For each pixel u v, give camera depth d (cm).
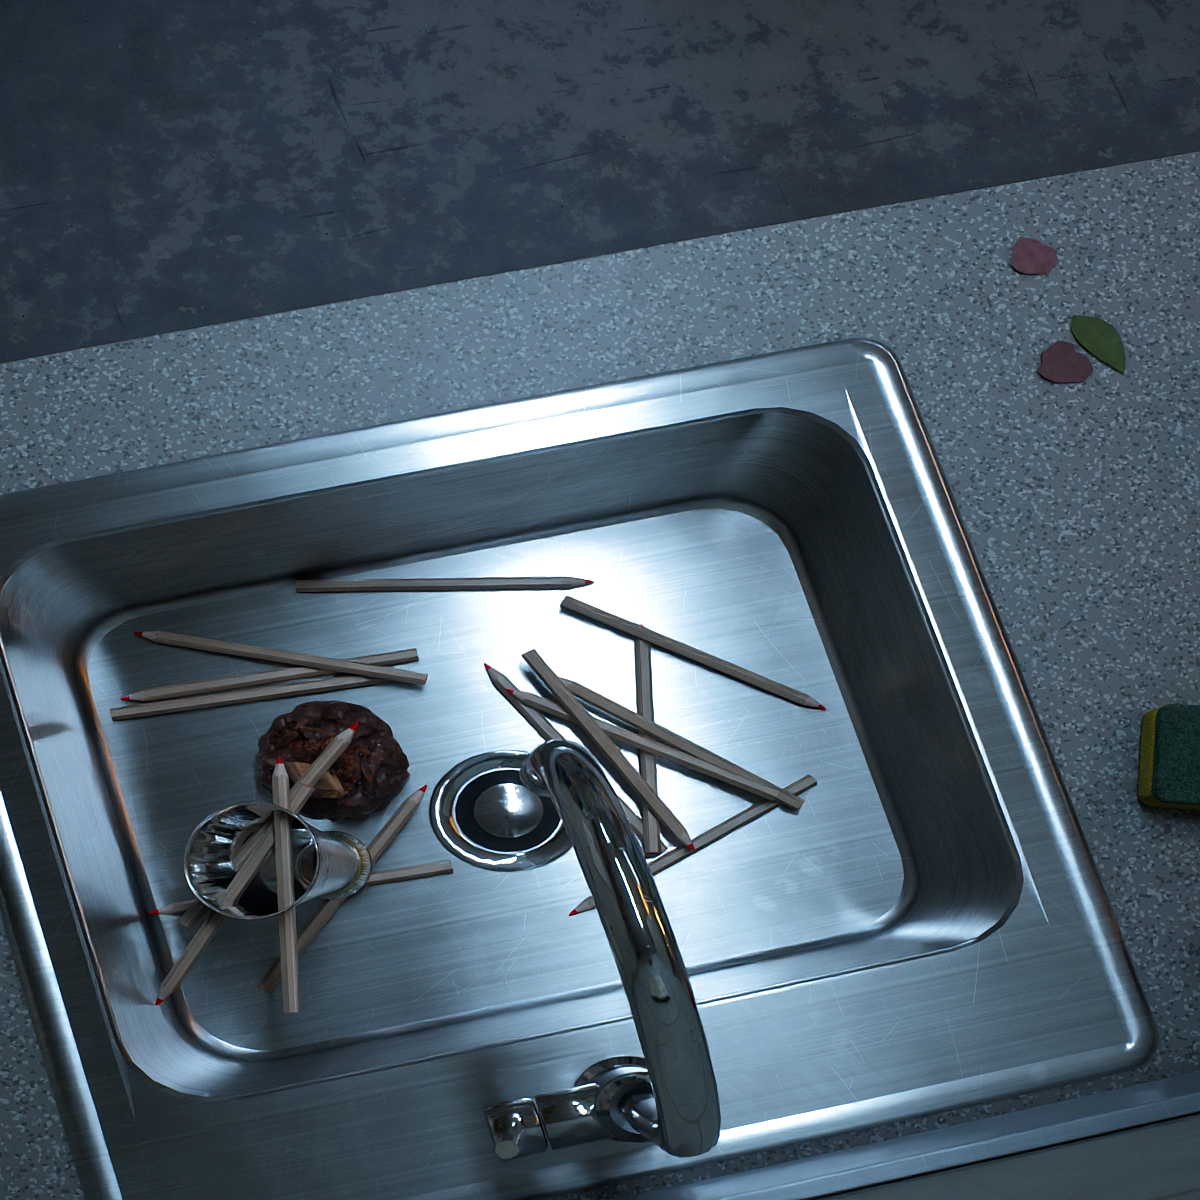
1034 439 118.8
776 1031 111.2
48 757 115.9
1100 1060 111.3
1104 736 115.4
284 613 132.5
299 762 126.4
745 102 220.9
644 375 118.8
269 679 130.8
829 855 130.5
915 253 120.9
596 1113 102.7
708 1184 107.2
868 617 125.3
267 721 131.0
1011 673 115.5
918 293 120.4
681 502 134.3
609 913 77.0
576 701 129.3
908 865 130.5
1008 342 120.0
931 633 116.2
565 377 118.6
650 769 129.9
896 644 121.9
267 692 130.5
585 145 219.2
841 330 119.7
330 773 126.0
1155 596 117.2
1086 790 114.7
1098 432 119.0
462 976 128.2
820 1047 111.1
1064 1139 102.5
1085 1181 90.1
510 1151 94.4
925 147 220.6
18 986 110.5
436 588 132.5
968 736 115.2
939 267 120.8
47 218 215.4
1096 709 115.7
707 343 119.3
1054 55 223.4
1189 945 113.2
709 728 131.9
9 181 216.1
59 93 218.4
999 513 117.8
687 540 134.4
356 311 118.9
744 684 132.6
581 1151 109.6
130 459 116.7
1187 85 223.3
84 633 131.1
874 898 130.1
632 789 131.0
